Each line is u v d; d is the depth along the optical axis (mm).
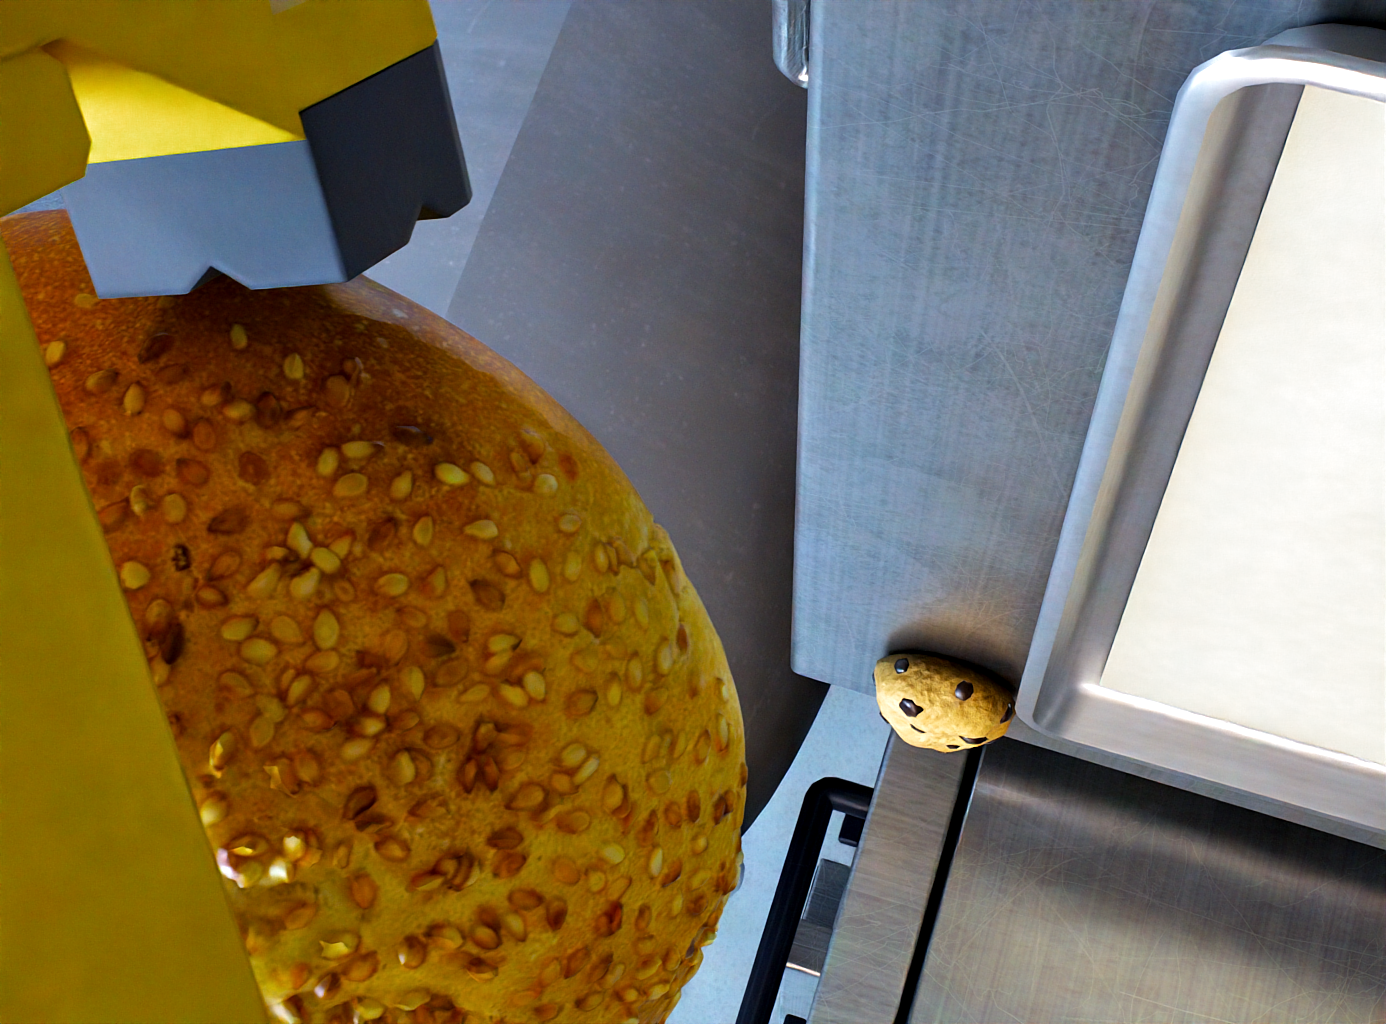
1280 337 475
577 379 1054
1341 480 530
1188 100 375
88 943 78
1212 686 697
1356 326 460
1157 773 819
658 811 127
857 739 2624
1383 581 578
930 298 521
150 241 113
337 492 117
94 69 93
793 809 2592
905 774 880
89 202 114
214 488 116
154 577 115
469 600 119
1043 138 440
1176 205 407
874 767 2609
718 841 133
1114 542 618
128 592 115
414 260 1066
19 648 75
